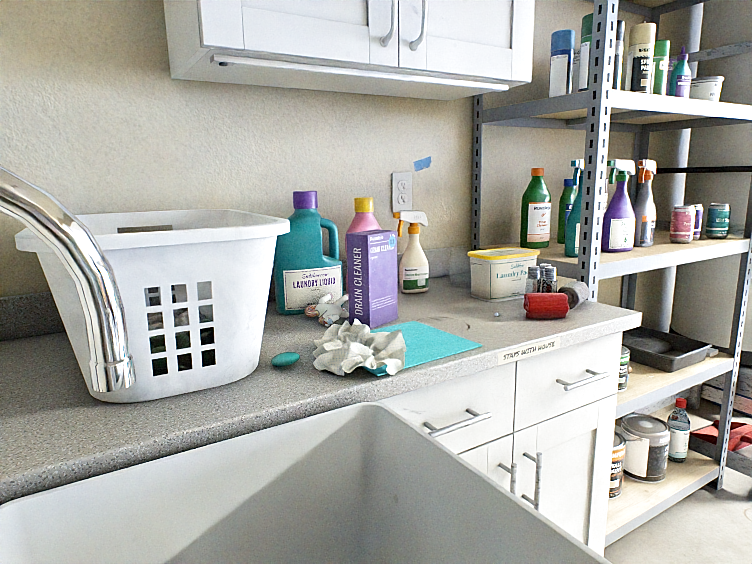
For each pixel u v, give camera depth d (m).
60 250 0.292
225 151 1.200
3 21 0.950
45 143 1.015
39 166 1.016
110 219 1.051
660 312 2.338
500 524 0.541
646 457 1.770
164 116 1.120
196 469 0.630
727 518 1.744
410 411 0.877
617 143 1.969
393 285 1.097
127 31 1.057
